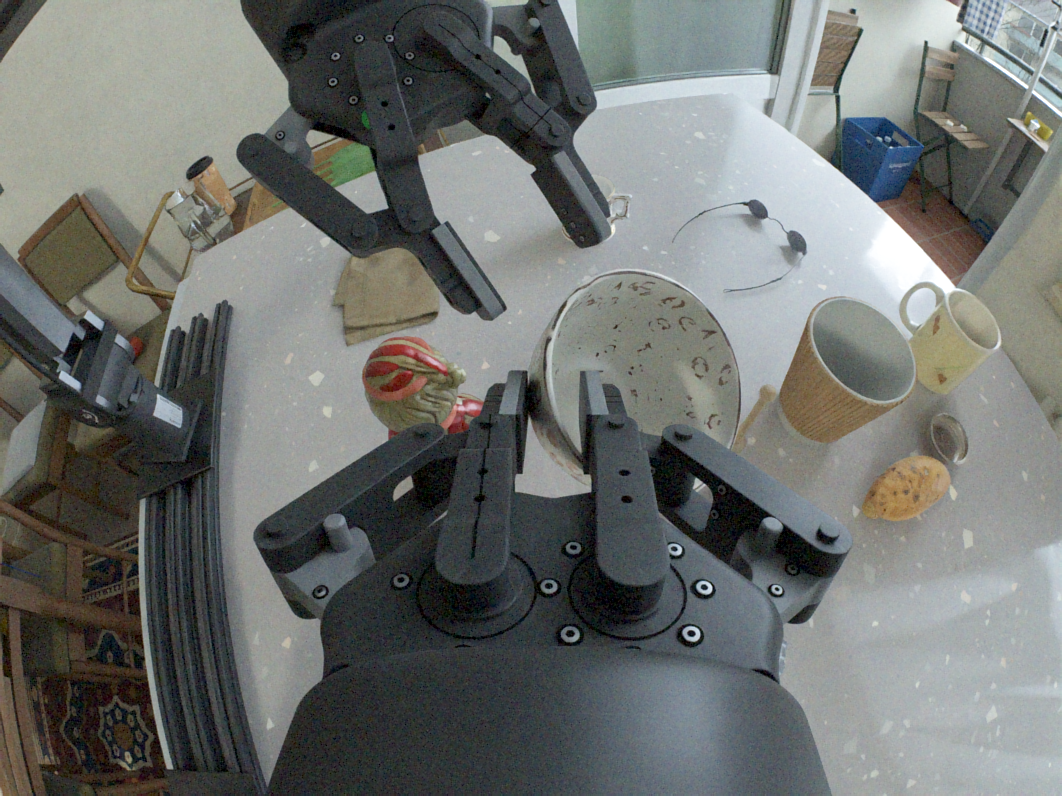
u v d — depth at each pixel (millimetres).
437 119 132
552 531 85
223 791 217
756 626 62
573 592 71
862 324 311
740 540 89
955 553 287
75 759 664
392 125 117
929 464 287
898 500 285
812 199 528
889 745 219
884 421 361
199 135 794
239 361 474
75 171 631
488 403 144
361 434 408
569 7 672
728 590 69
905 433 351
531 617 66
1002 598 252
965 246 1500
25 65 311
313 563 82
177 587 322
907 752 211
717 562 76
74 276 781
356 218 123
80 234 716
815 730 243
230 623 321
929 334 345
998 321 619
